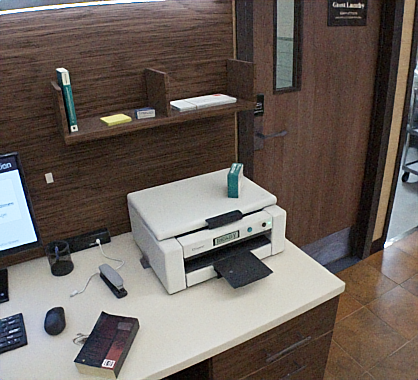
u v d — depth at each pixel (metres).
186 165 1.483
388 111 1.981
